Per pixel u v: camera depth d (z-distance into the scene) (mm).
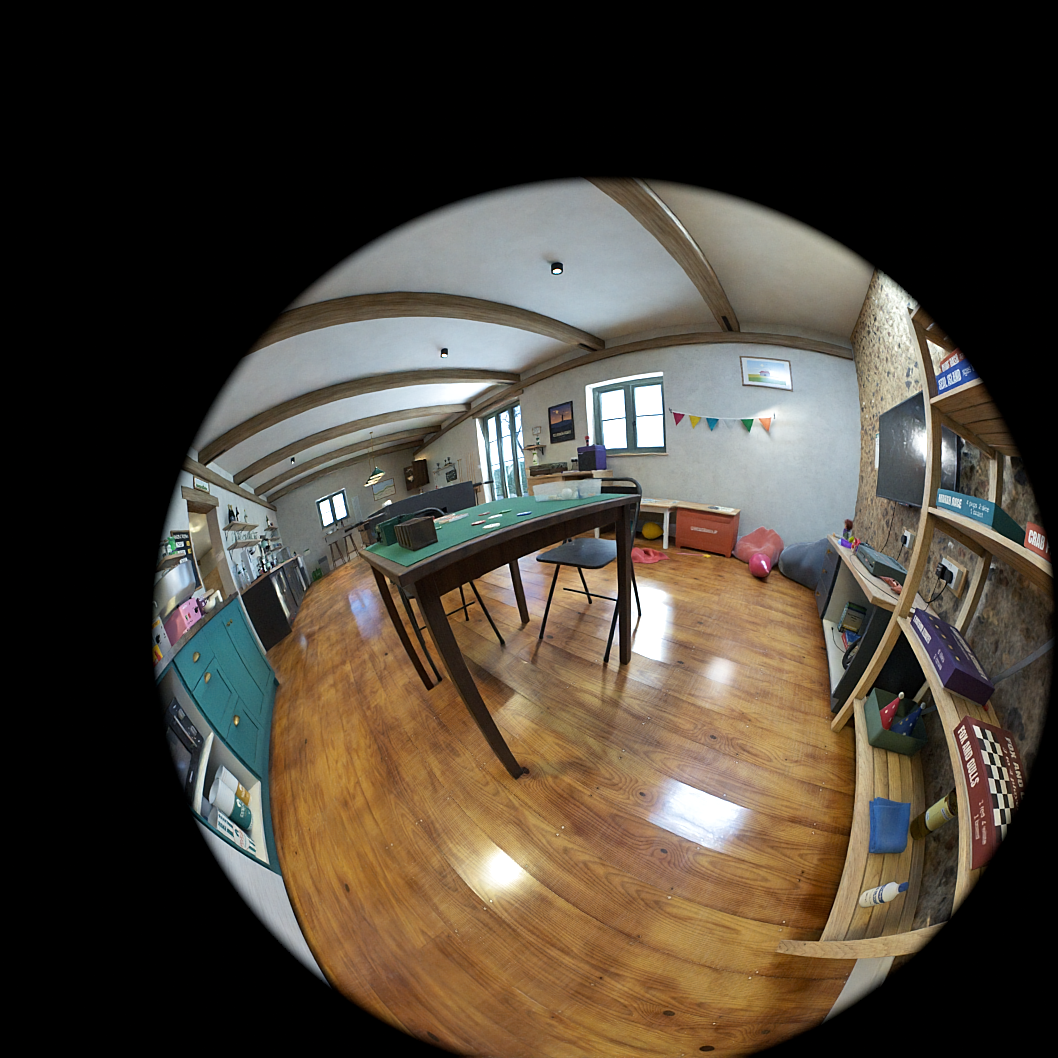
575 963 270
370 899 271
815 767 674
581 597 1835
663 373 2017
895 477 651
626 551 948
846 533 1168
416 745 854
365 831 484
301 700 950
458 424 4139
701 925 343
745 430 1968
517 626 1572
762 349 1274
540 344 1961
